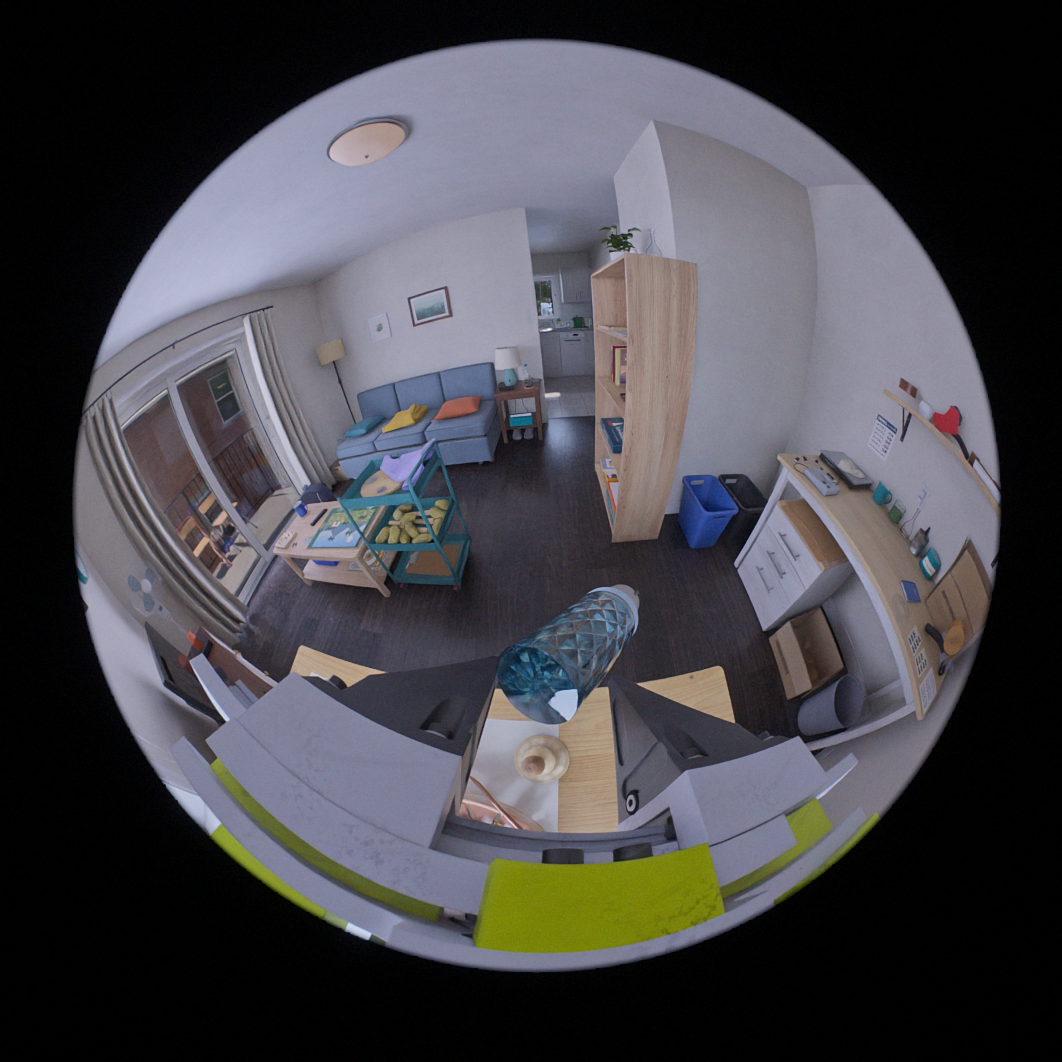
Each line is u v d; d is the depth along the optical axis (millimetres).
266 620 1237
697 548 1486
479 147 500
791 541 845
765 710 685
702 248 691
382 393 2599
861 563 418
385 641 1212
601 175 867
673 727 53
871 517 505
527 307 2223
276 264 821
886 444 477
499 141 468
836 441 852
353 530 1286
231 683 456
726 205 476
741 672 873
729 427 1301
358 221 933
